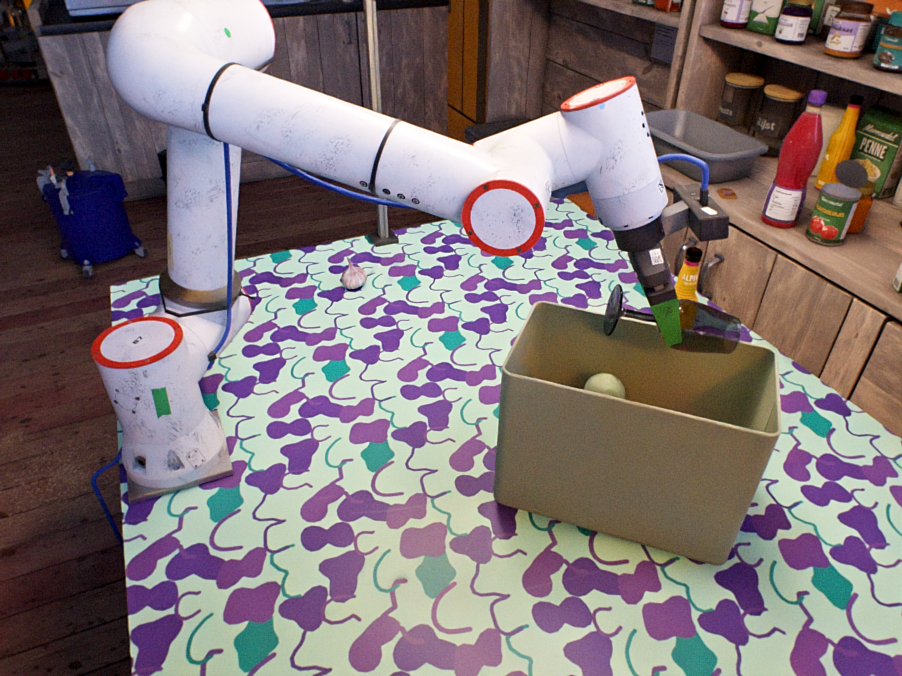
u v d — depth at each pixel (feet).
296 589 2.696
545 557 2.841
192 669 2.415
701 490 2.607
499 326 4.262
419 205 2.098
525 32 9.336
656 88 7.730
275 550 2.849
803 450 3.383
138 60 2.002
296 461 3.277
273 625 2.565
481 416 3.565
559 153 2.224
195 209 2.772
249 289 4.589
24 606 5.361
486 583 2.733
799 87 6.009
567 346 3.166
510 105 9.882
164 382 2.823
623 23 7.972
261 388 3.728
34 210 11.527
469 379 3.819
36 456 6.736
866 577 2.769
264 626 2.561
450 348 4.061
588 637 2.544
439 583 2.730
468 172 2.011
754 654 2.491
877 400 4.153
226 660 2.446
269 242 10.626
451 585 2.723
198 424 3.086
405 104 12.990
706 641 2.533
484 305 4.462
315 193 12.225
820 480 3.216
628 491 2.751
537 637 2.542
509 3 9.002
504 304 4.476
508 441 2.831
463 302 4.489
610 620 2.603
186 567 2.770
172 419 2.938
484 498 3.103
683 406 3.125
